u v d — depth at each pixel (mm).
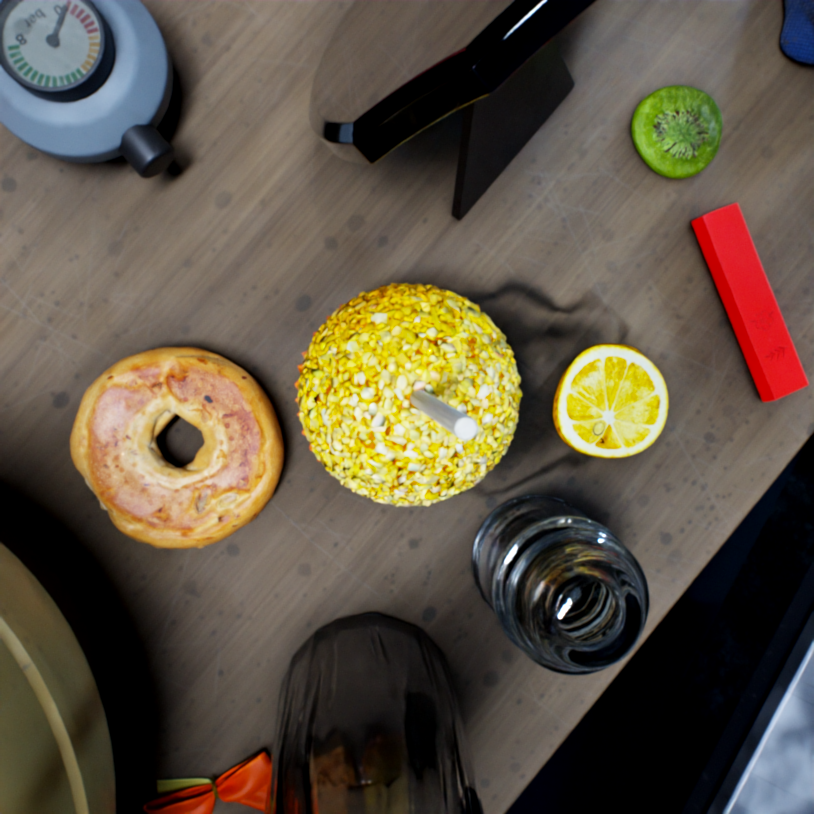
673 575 370
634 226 363
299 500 351
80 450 315
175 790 348
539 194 358
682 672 1110
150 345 343
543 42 187
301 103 346
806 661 469
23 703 210
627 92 361
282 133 346
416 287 288
